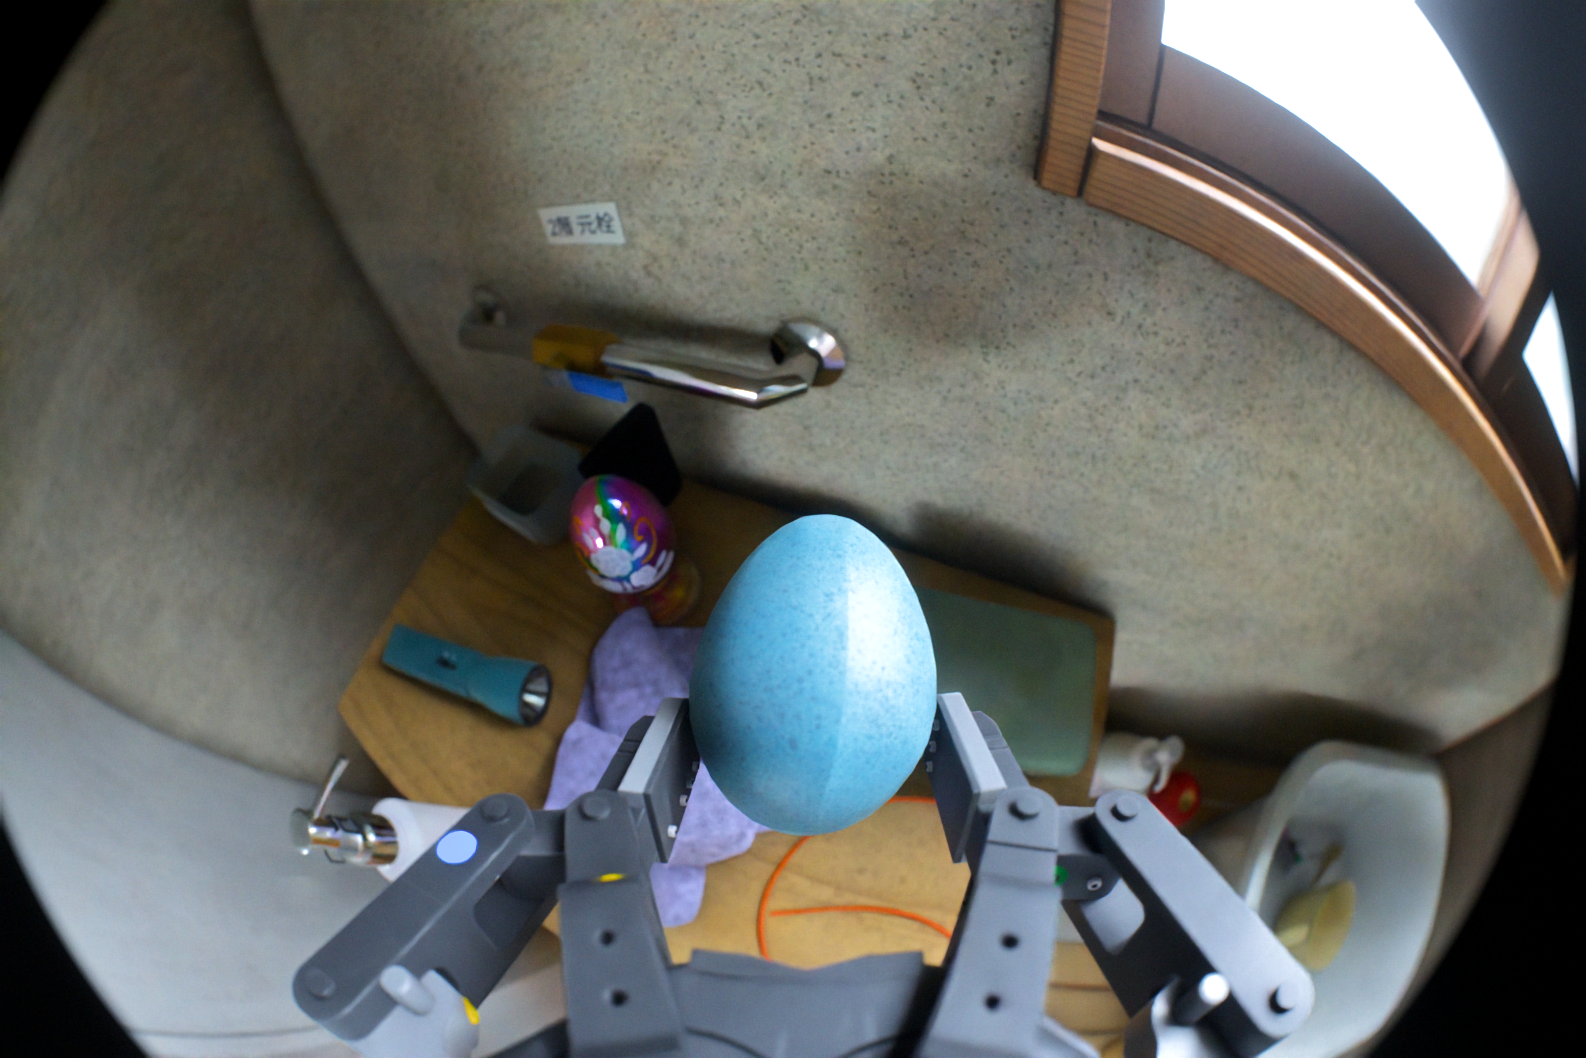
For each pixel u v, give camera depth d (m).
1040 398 0.216
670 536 0.296
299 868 0.259
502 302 0.348
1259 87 0.067
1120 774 0.344
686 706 0.105
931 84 0.125
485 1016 0.283
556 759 0.294
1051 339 0.188
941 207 0.166
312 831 0.103
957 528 0.332
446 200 0.269
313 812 0.109
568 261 0.283
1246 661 0.266
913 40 0.113
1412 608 0.102
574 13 0.135
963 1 0.092
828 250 0.208
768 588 0.097
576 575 0.381
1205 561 0.226
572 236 0.262
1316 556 0.160
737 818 0.225
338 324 0.403
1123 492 0.230
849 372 0.266
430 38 0.149
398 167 0.251
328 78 0.173
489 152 0.222
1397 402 0.073
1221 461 0.174
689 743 0.105
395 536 0.577
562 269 0.291
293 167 0.256
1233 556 0.208
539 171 0.226
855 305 0.228
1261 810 0.227
